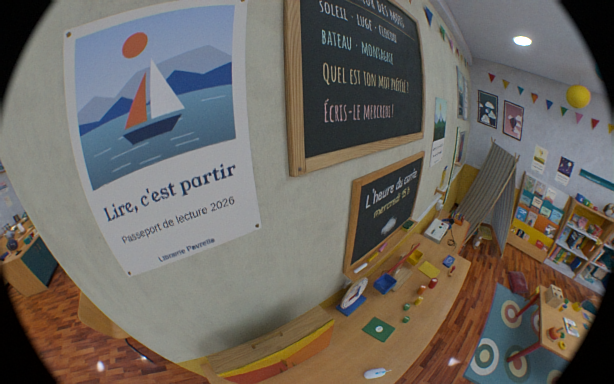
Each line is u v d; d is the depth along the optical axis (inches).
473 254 74.04
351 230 28.57
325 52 16.15
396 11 19.36
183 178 13.17
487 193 69.87
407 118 29.41
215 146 14.03
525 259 52.02
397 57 22.96
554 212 37.49
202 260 16.46
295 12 12.11
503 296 41.97
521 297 34.53
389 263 45.96
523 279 39.75
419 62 27.51
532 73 32.46
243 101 14.04
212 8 8.52
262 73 14.10
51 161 3.93
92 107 5.82
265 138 16.61
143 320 12.57
